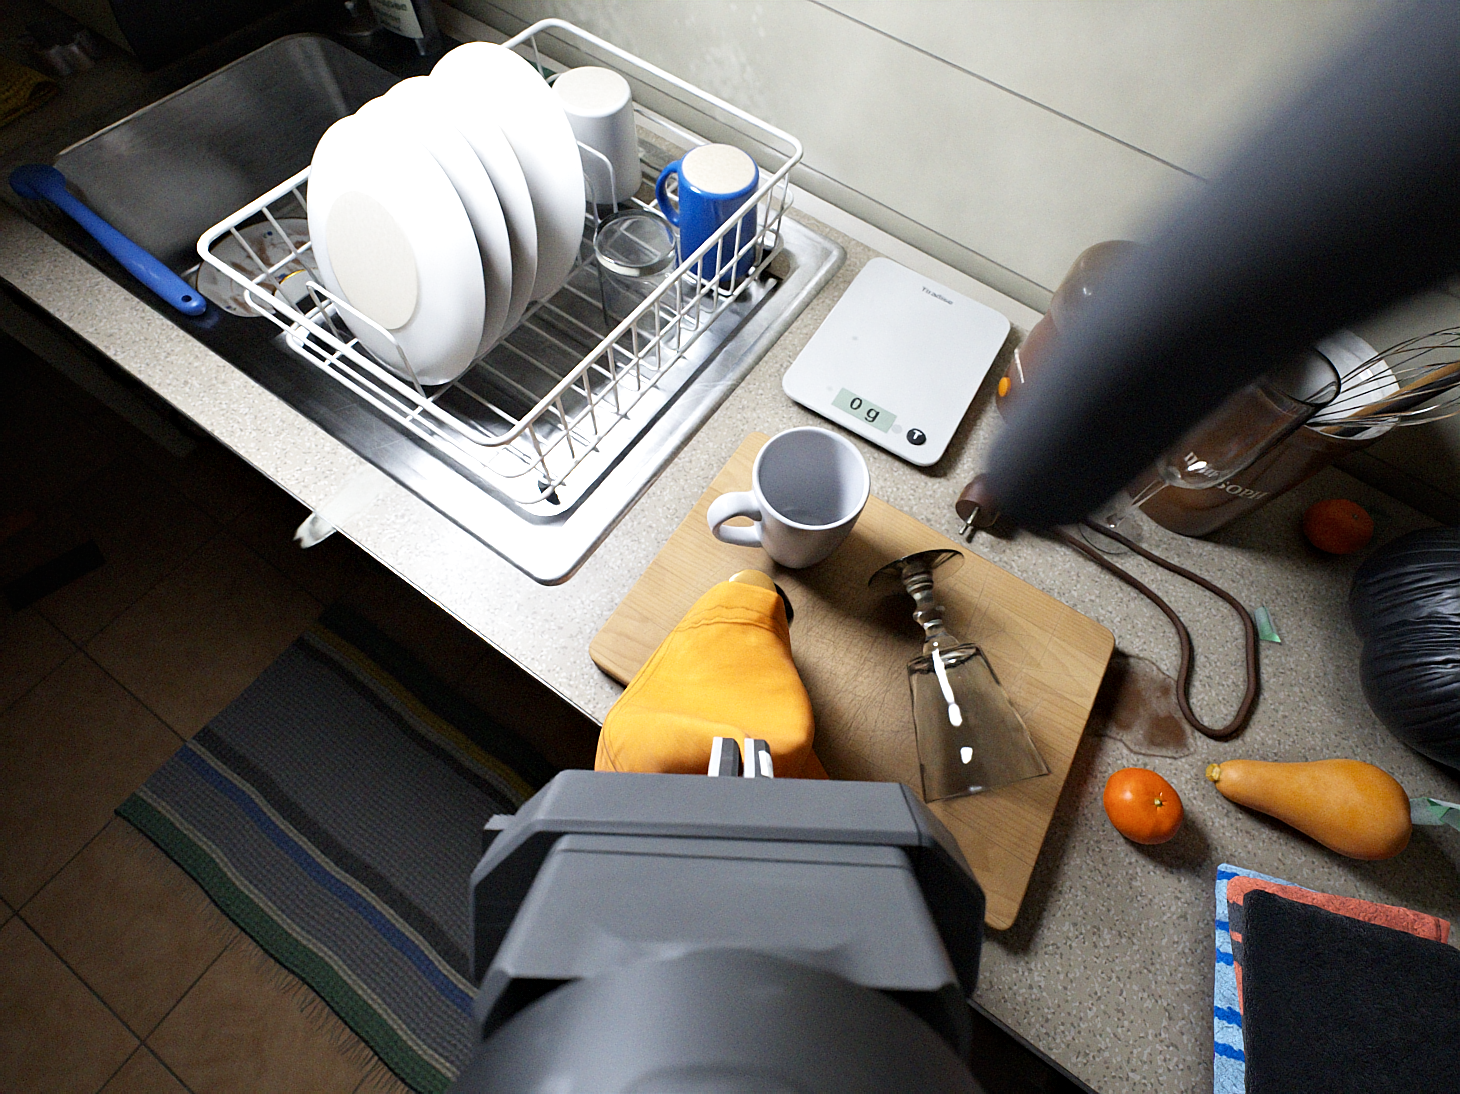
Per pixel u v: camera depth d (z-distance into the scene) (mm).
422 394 564
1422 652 472
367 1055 1063
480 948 146
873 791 163
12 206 653
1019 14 508
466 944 1133
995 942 448
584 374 485
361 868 1169
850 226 733
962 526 575
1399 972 403
